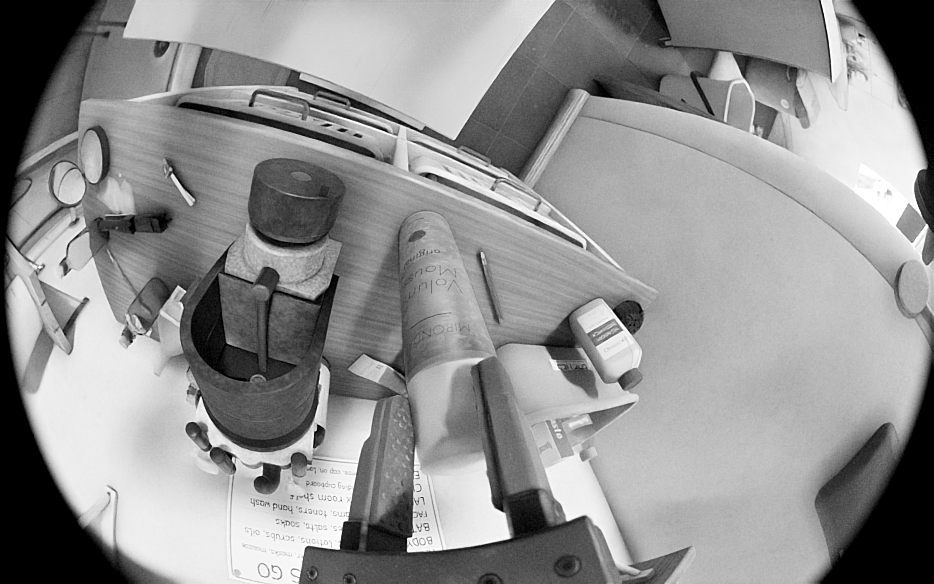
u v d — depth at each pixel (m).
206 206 0.165
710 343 0.351
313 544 0.171
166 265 0.174
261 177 0.119
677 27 0.591
